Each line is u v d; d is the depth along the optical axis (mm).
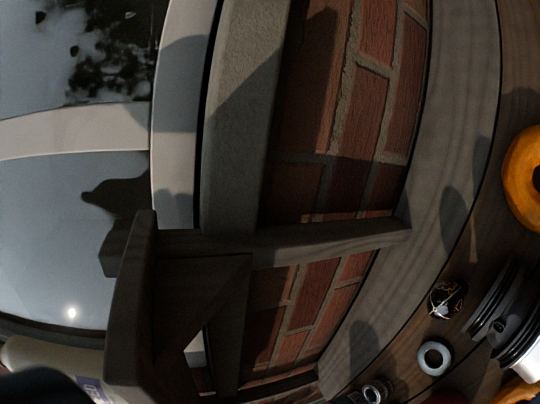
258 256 185
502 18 86
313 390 726
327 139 228
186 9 177
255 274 272
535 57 69
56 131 172
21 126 139
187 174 267
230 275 151
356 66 201
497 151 152
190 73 216
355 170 260
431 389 185
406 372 238
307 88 195
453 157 209
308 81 193
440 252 227
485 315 104
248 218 192
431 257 239
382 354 293
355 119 229
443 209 226
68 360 91
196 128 248
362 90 217
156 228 169
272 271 280
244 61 136
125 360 58
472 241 185
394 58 212
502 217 149
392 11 181
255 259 185
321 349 478
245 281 223
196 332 115
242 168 171
